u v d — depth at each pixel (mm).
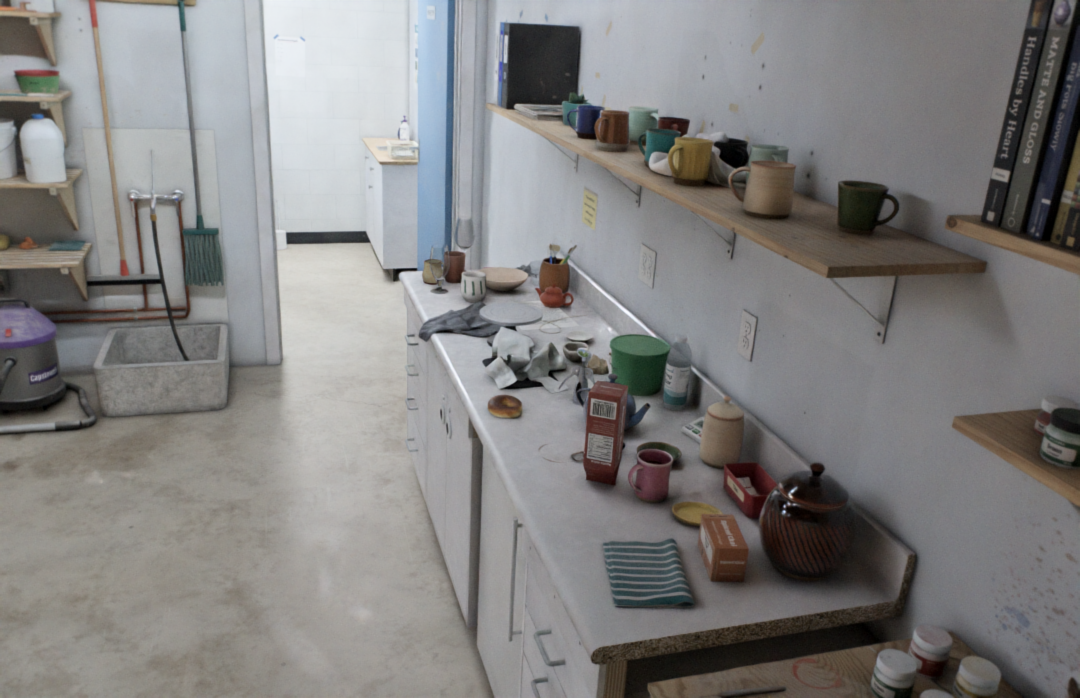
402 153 6289
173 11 4168
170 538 3302
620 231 2992
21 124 4158
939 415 1591
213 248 4518
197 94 4322
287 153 7038
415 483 3775
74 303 4506
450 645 2832
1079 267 995
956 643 1554
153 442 3992
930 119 1571
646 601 1643
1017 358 1416
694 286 2489
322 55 6853
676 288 2601
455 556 2889
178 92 4296
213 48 4270
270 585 3071
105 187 4351
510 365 2588
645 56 2719
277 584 3078
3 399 4098
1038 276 1368
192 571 3122
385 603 3013
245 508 3521
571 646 1691
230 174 4496
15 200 4264
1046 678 1396
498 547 2405
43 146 3895
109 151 4236
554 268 3323
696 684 1424
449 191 4969
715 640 1598
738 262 2246
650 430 2333
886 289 1702
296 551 3267
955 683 1417
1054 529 1366
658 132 2144
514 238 4300
